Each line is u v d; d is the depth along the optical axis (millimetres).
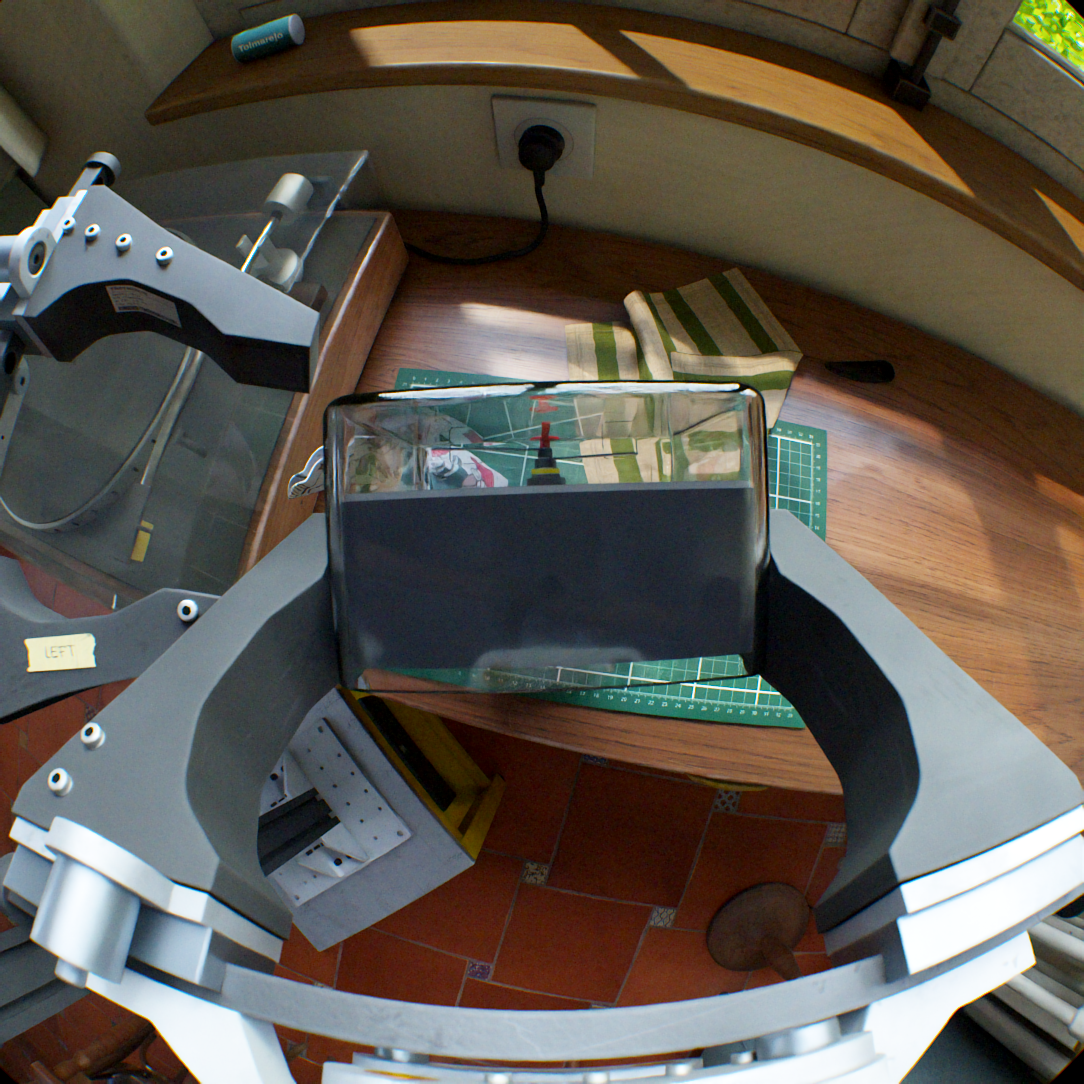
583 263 455
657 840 1060
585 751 378
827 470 407
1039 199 244
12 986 120
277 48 296
